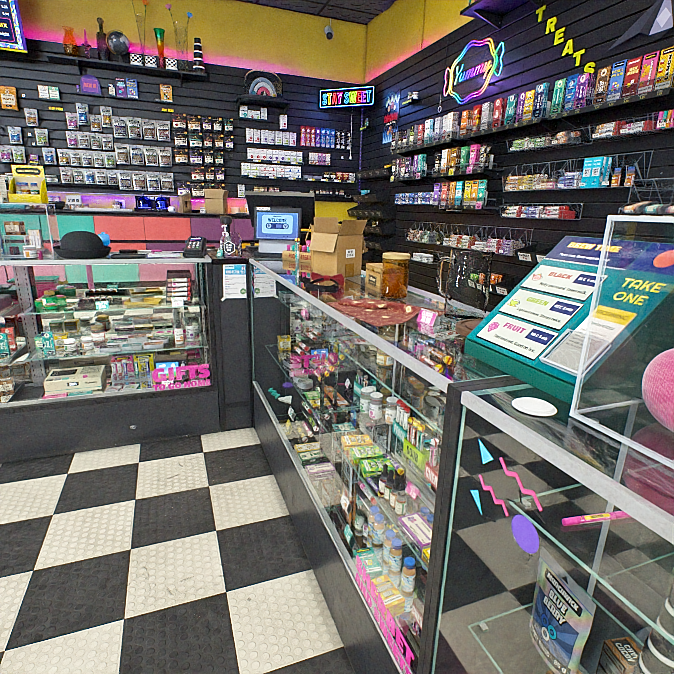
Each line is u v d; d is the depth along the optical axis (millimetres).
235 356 2359
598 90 2068
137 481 1987
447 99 3414
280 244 2322
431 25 3562
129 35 3936
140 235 3963
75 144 3949
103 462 2124
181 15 4030
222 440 2356
